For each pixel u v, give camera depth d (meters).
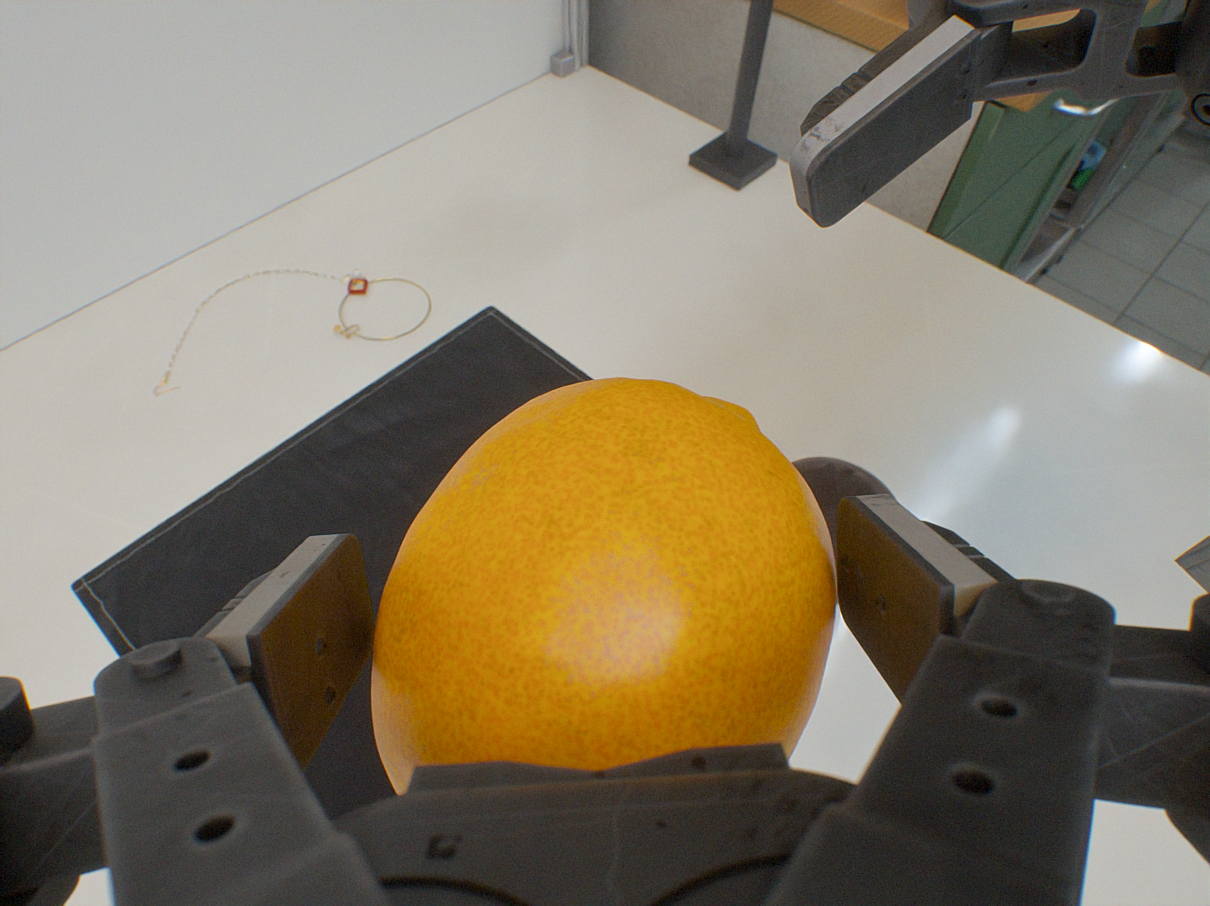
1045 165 0.987
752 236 0.629
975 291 0.593
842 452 0.496
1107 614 0.073
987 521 0.466
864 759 0.381
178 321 0.562
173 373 0.531
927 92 0.134
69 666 0.404
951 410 0.519
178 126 0.544
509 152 0.699
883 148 0.140
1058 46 0.142
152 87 0.516
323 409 0.513
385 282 0.590
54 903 0.077
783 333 0.562
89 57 0.478
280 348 0.546
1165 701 0.070
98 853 0.076
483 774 0.061
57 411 0.509
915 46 0.132
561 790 0.057
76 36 0.466
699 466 0.110
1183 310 1.779
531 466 0.111
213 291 0.582
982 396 0.527
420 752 0.105
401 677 0.109
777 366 0.542
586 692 0.096
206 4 0.511
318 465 0.484
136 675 0.077
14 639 0.412
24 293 0.531
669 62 0.925
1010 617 0.074
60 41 0.462
